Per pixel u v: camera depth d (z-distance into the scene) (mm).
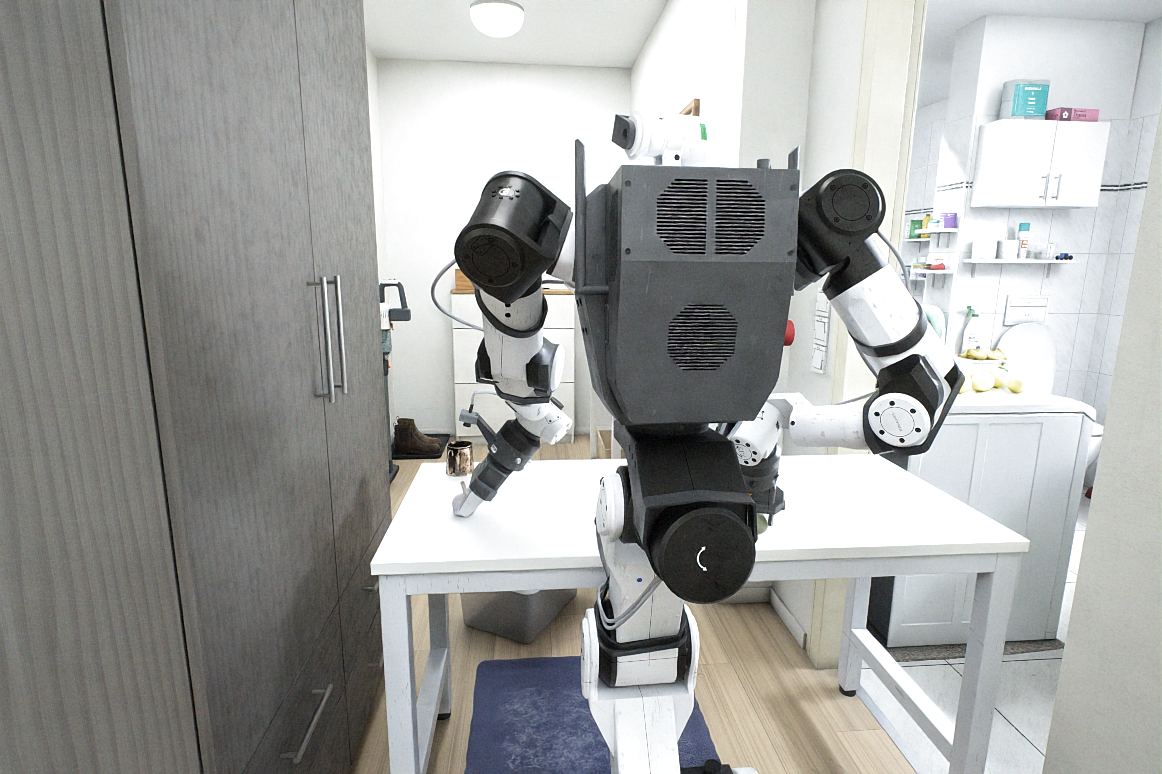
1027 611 2110
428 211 4193
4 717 805
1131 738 897
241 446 932
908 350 827
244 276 946
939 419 852
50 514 759
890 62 1637
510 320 895
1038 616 2118
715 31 2290
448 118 4091
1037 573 2084
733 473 771
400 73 4012
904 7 1613
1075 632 988
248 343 958
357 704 1540
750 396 751
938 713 1481
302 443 1182
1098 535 946
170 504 772
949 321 3477
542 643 2105
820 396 1967
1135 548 889
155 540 778
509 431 1262
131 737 826
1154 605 862
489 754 1628
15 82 666
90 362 729
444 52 3861
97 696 811
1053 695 1879
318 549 1266
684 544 698
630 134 831
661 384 732
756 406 756
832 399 1868
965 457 1977
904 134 1692
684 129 846
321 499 1287
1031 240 3428
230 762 889
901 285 844
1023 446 1989
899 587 2045
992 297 3473
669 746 1056
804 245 825
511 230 748
